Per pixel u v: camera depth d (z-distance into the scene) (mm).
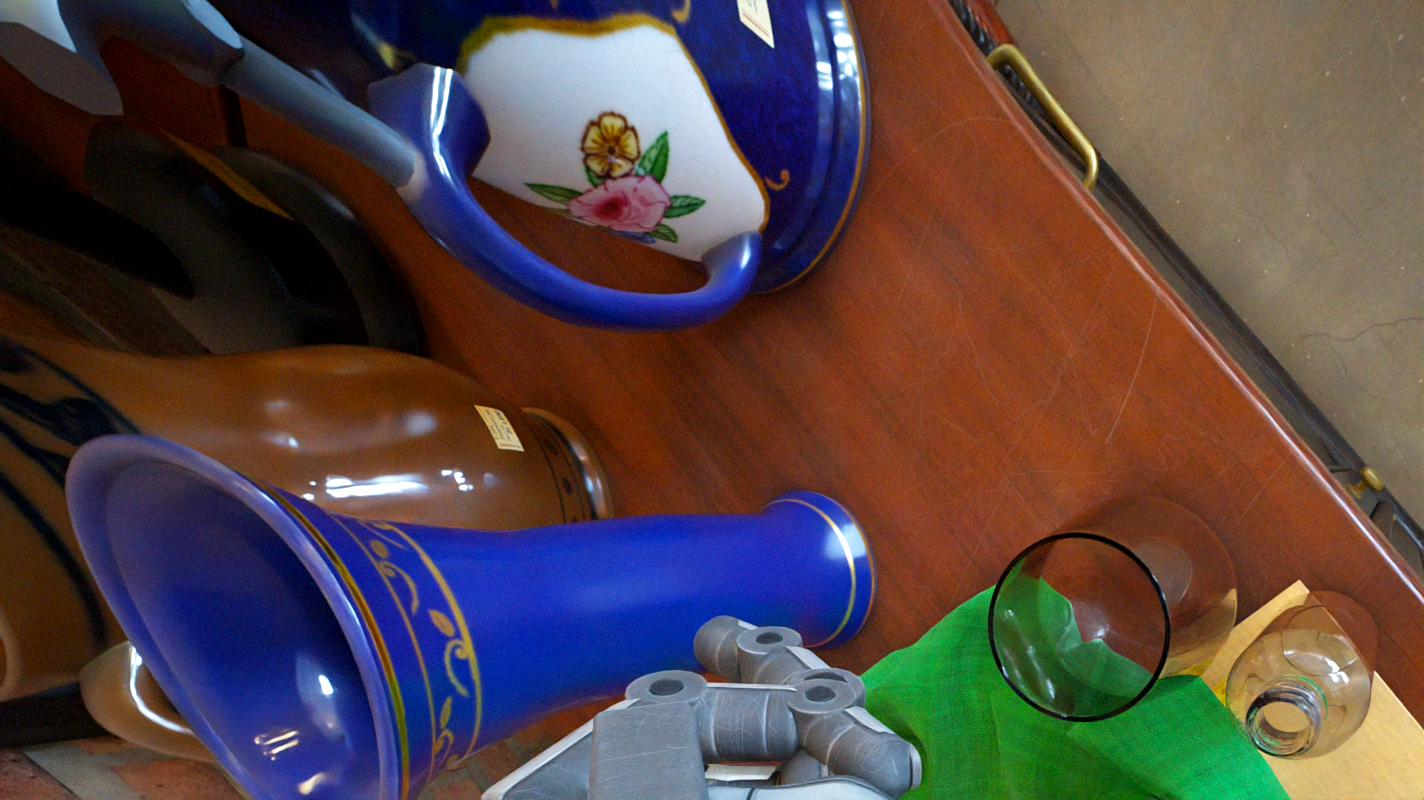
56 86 205
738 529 350
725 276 336
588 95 259
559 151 267
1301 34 1011
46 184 476
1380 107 991
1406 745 307
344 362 391
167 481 215
